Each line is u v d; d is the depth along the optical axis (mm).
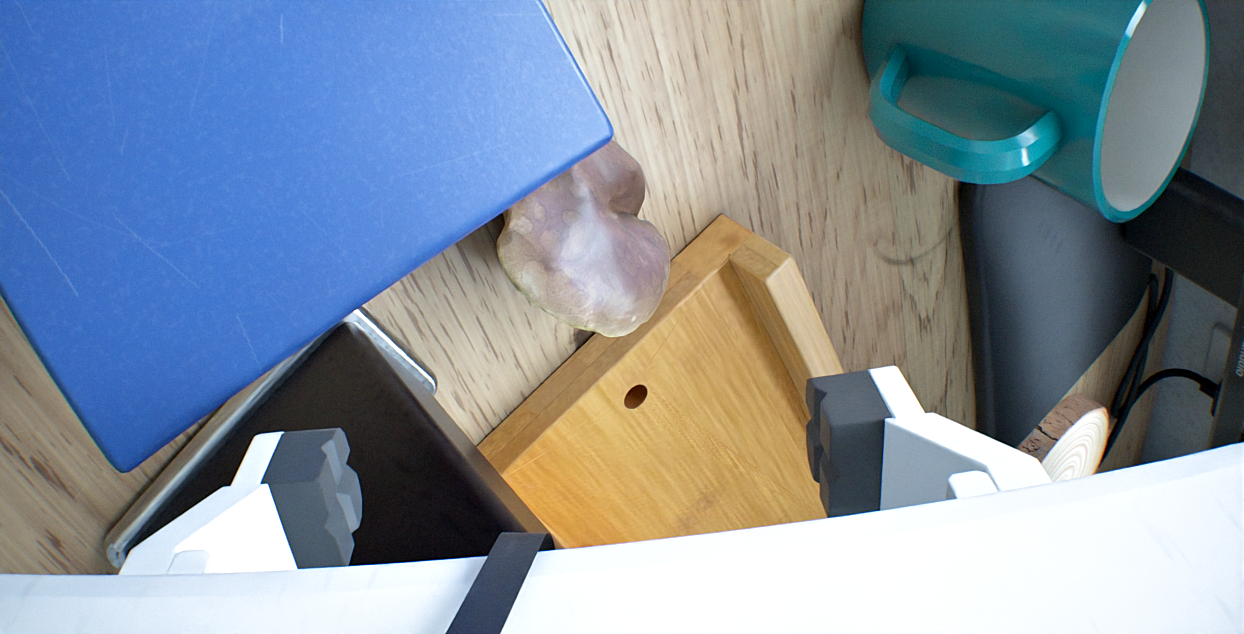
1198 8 251
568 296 230
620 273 237
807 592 97
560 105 170
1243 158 509
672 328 297
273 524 141
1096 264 471
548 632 95
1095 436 575
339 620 99
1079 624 86
